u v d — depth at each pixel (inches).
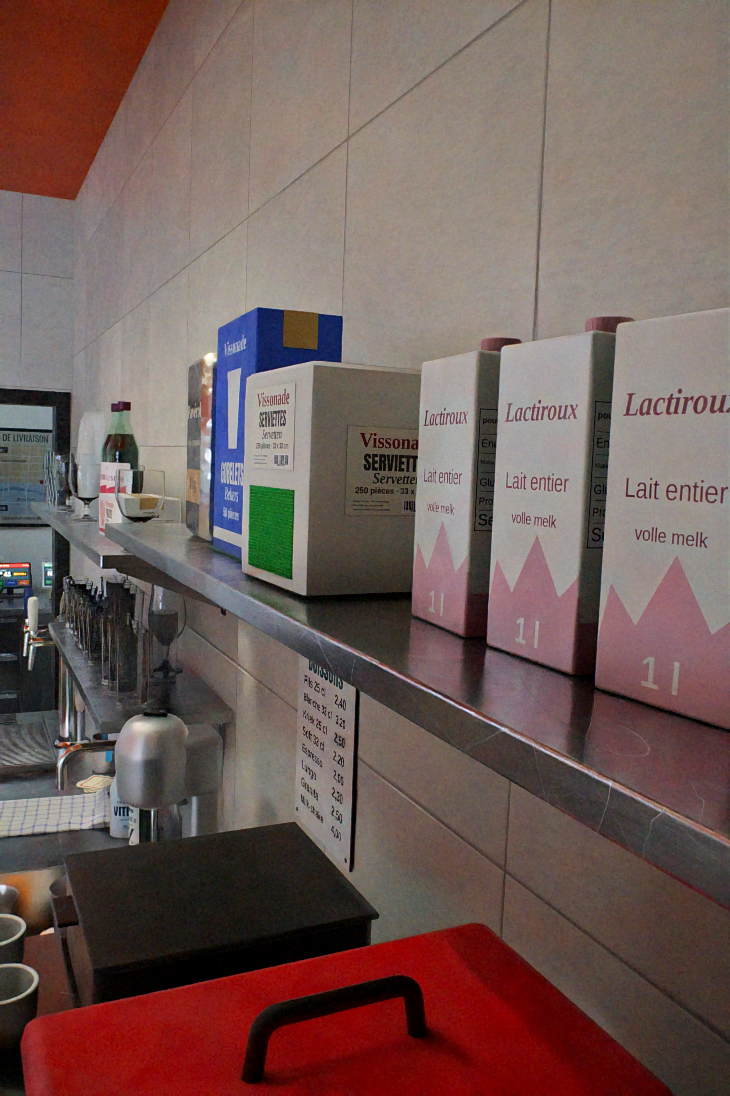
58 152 128.72
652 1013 25.88
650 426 17.11
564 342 19.68
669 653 16.82
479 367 22.77
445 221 36.66
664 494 16.84
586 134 28.36
